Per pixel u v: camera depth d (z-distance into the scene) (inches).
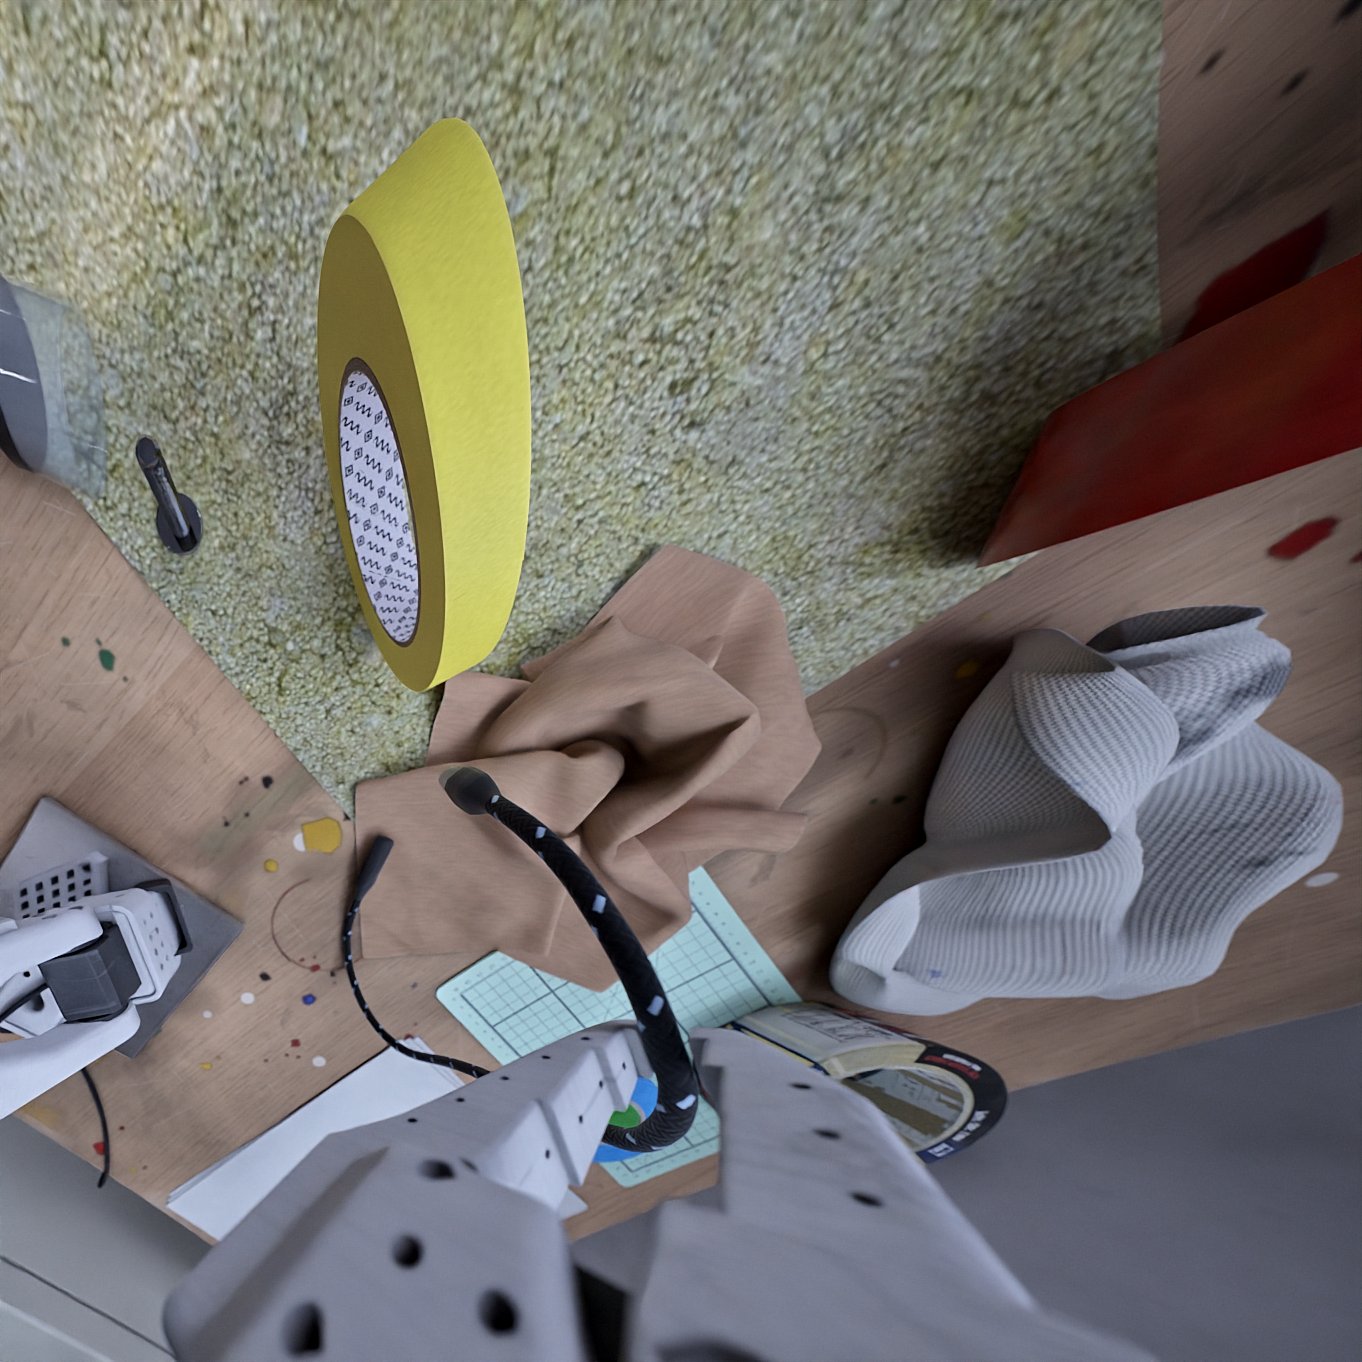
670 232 7.88
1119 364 8.58
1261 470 6.88
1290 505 9.30
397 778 10.28
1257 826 9.68
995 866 9.58
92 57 7.45
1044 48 7.62
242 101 7.50
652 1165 15.22
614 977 12.24
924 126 7.73
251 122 7.55
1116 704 8.32
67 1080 14.39
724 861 11.42
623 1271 24.43
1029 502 8.11
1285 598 9.75
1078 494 7.69
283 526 8.97
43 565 9.31
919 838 11.21
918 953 11.13
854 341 8.32
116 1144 15.43
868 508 9.01
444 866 11.31
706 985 12.65
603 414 8.47
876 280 8.13
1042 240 8.11
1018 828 9.87
